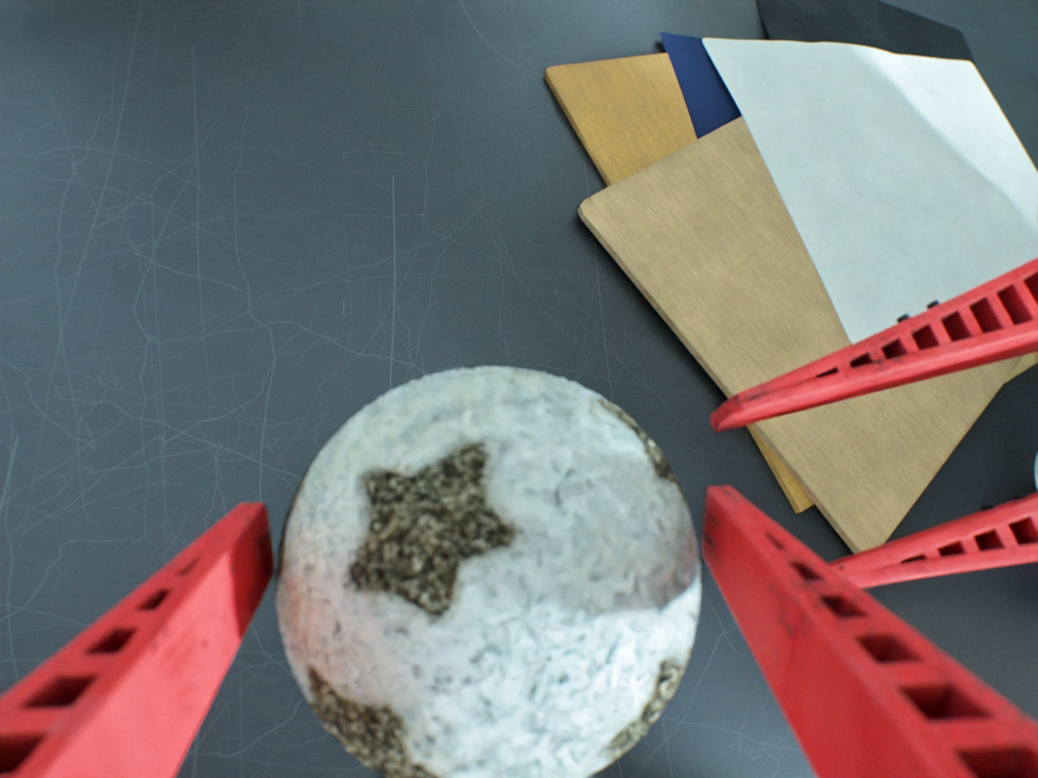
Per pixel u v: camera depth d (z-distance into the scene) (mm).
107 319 238
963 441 372
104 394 229
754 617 94
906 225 412
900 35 514
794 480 316
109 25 281
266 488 236
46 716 62
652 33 408
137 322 242
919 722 60
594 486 96
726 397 324
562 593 89
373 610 89
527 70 358
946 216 427
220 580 91
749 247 357
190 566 91
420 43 339
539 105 352
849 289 372
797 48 445
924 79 498
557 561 90
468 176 318
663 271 329
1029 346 159
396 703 90
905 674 67
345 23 326
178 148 272
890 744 61
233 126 284
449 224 305
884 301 379
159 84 279
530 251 315
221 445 236
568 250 323
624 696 95
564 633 89
